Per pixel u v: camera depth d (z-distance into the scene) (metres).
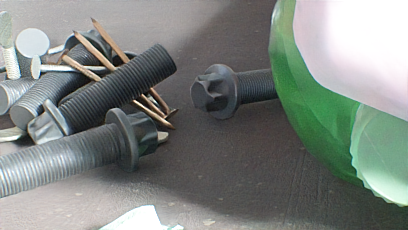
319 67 0.173
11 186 0.331
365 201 0.313
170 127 0.407
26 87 0.416
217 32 0.632
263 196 0.323
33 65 0.406
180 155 0.374
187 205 0.319
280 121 0.413
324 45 0.167
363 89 0.172
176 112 0.423
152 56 0.386
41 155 0.336
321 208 0.309
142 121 0.352
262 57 0.545
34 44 0.411
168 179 0.347
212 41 0.602
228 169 0.353
